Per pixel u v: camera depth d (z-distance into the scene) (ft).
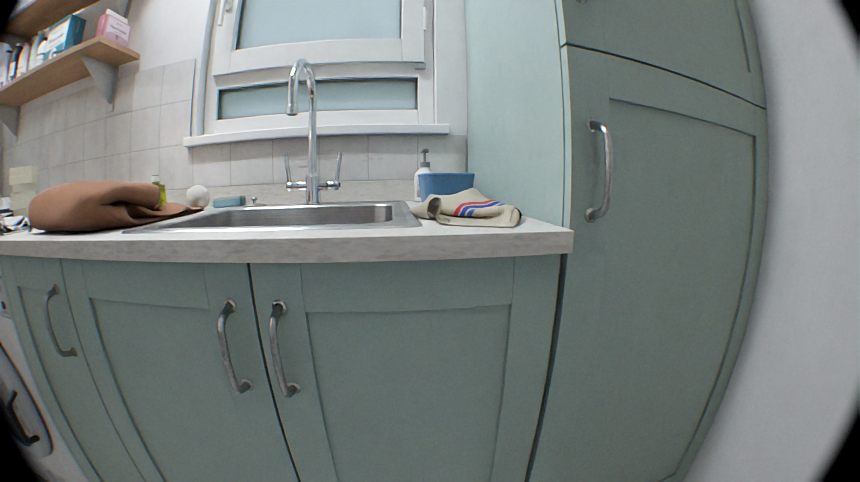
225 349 1.128
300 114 3.132
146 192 1.574
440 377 1.440
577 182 1.363
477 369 1.458
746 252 1.653
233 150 2.927
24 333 1.045
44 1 1.572
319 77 3.100
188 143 2.775
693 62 1.367
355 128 2.996
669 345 1.635
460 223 1.470
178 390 1.287
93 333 1.150
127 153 2.722
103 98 2.549
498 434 1.512
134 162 2.754
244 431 1.337
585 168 1.359
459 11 3.030
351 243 1.187
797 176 1.323
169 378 1.272
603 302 1.503
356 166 3.119
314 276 1.275
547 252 1.291
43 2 1.574
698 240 1.552
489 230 1.314
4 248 0.888
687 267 1.565
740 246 1.632
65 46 1.823
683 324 1.629
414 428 1.469
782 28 1.166
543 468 1.616
